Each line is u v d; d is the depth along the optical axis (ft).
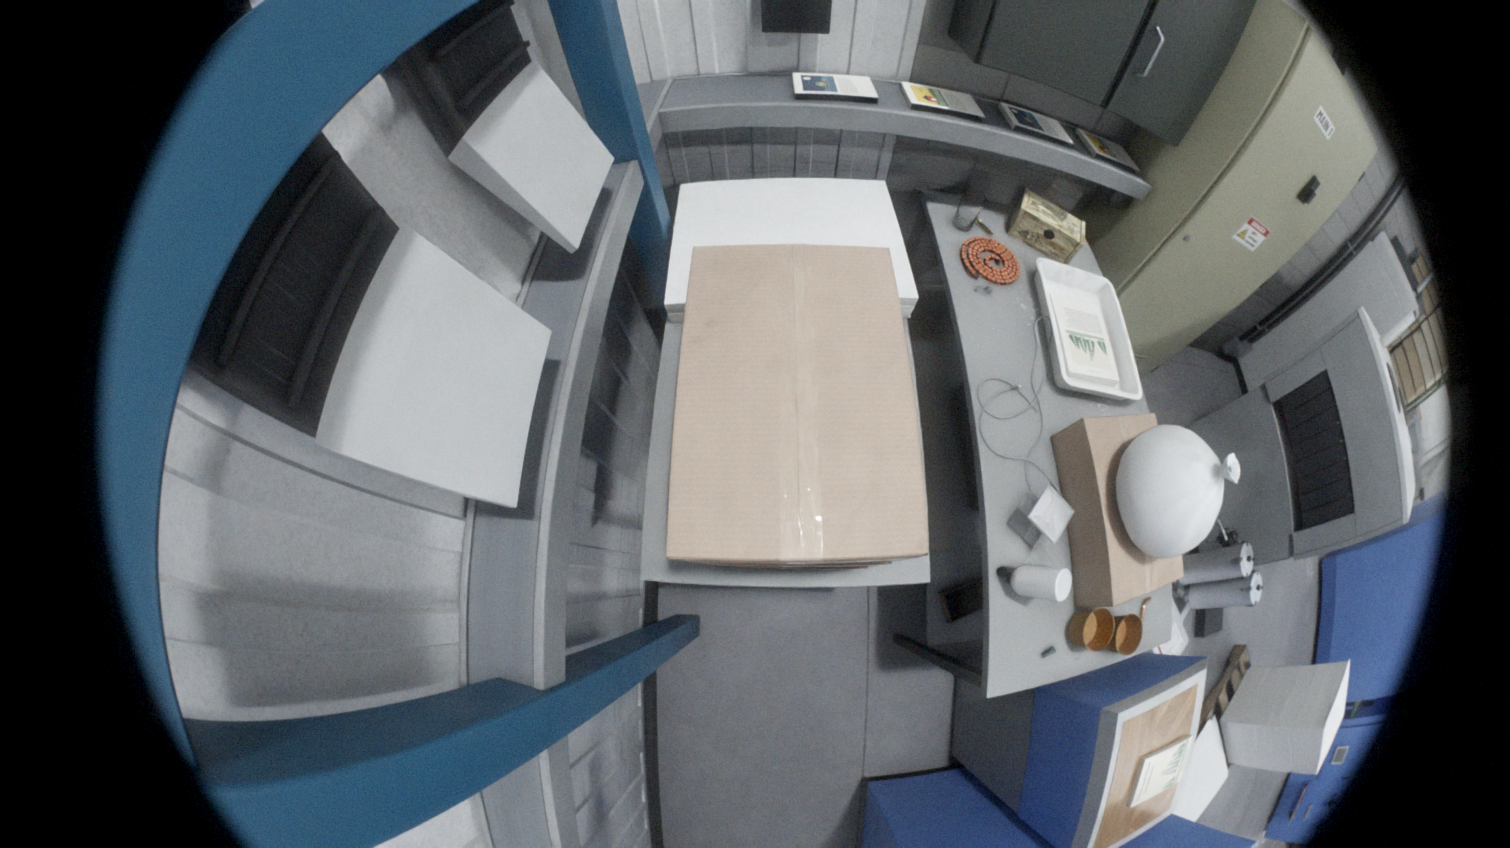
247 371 0.462
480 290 1.415
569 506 2.027
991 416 3.281
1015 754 3.102
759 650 5.317
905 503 1.572
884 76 3.211
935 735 4.795
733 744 4.833
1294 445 3.059
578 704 1.779
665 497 3.085
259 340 0.495
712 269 1.946
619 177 2.624
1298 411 2.833
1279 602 4.604
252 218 0.285
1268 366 5.478
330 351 0.788
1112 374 3.316
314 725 0.436
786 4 2.292
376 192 1.029
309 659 0.683
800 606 5.522
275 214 0.446
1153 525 2.051
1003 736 3.445
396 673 1.142
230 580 0.412
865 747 4.786
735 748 4.811
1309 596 4.345
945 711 4.920
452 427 1.284
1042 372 3.424
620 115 2.273
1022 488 3.073
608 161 2.232
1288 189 1.359
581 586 3.293
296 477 0.790
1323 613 3.642
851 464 1.625
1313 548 2.207
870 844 3.548
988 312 3.632
